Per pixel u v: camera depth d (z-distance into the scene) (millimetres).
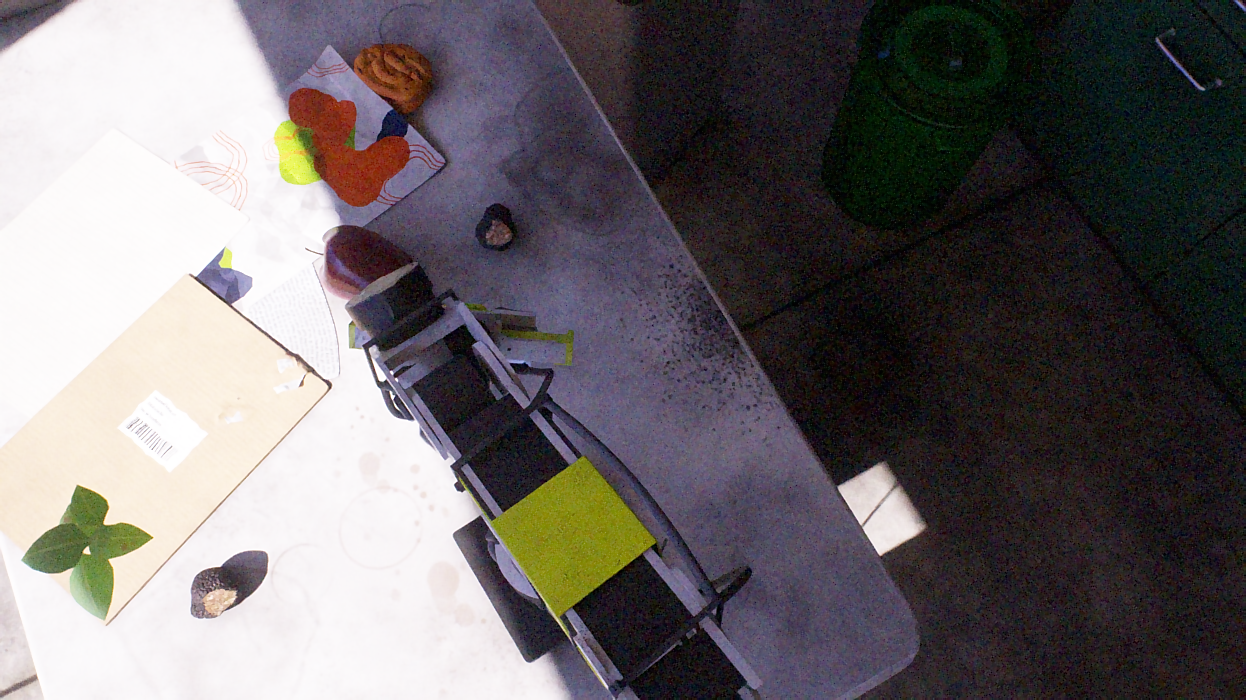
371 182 1009
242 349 929
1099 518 1668
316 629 838
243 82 1054
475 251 982
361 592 851
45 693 814
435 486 889
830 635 847
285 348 936
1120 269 1854
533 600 806
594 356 942
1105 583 1625
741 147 1939
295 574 855
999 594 1614
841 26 2062
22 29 1073
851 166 1746
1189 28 1406
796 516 887
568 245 988
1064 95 1696
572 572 504
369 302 620
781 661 838
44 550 575
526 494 541
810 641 845
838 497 895
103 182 1001
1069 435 1724
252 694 817
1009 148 1954
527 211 1002
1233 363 1616
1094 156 1696
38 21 1078
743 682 457
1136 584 1626
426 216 996
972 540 1647
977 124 1496
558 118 1046
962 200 1904
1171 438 1726
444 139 1033
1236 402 1740
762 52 2030
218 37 1076
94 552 543
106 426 897
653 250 988
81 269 960
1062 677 1566
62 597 843
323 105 1044
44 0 1079
